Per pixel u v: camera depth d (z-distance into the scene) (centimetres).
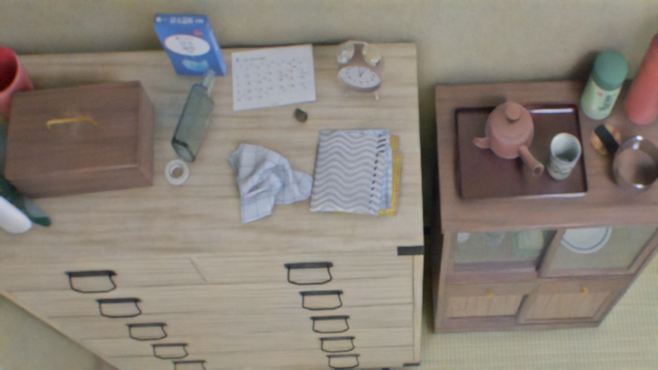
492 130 153.1
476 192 155.6
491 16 146.6
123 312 165.7
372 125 145.0
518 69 163.0
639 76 150.8
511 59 159.6
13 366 176.0
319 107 146.3
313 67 149.2
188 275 146.3
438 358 224.6
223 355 203.1
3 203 129.0
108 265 139.8
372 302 166.4
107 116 135.3
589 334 227.2
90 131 134.3
